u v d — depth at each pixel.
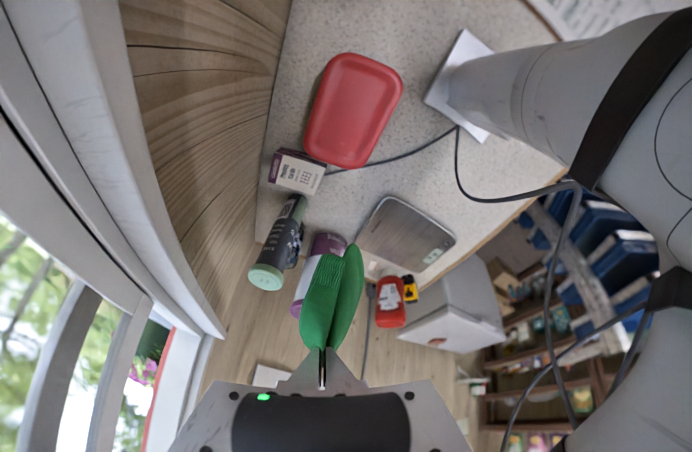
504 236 0.954
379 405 0.062
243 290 0.608
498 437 0.960
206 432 0.063
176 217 0.145
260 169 0.326
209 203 0.200
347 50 0.098
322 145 0.207
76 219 0.053
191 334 0.363
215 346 0.427
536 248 0.476
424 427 0.060
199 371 0.349
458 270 0.949
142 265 0.137
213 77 0.073
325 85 0.124
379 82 0.108
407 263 0.443
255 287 0.857
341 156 0.218
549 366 0.064
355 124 0.168
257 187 0.363
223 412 0.077
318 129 0.185
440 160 0.209
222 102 0.107
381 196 0.320
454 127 0.138
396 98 0.118
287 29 0.077
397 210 0.320
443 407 0.067
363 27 0.065
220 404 0.082
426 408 0.070
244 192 0.304
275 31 0.073
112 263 0.101
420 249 0.388
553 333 0.782
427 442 0.052
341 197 0.348
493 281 1.176
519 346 1.140
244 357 1.030
